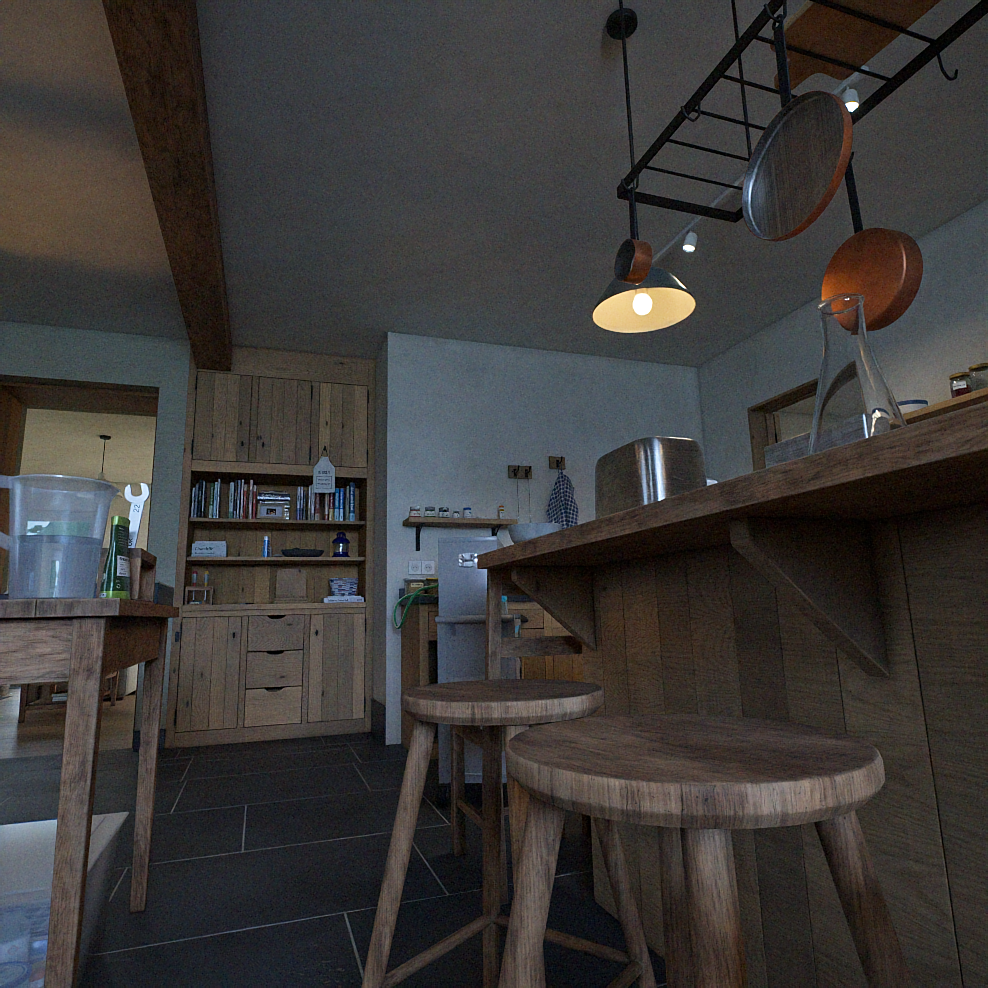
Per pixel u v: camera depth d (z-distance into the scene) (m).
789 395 4.356
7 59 2.236
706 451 5.106
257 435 4.531
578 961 1.447
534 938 0.577
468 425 4.519
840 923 1.016
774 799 0.444
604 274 3.766
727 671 1.284
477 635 2.786
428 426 4.422
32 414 5.991
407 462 4.327
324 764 3.467
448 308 4.134
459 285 3.849
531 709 0.892
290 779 3.161
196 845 2.262
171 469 4.311
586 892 1.802
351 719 4.389
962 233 3.265
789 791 0.446
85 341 4.284
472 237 3.362
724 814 0.442
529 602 3.864
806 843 1.085
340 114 2.518
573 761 0.529
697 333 4.606
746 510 0.859
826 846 0.561
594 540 1.194
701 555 1.373
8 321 4.154
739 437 4.754
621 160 2.817
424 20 2.130
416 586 4.027
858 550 0.975
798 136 1.115
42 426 6.359
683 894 0.697
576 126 2.613
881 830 0.956
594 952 1.033
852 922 0.548
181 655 4.129
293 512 4.909
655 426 5.027
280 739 4.447
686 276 3.813
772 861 1.154
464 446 4.481
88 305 3.973
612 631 1.709
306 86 2.382
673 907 0.699
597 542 1.209
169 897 1.840
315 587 4.861
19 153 2.681
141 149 2.395
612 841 1.010
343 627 4.481
